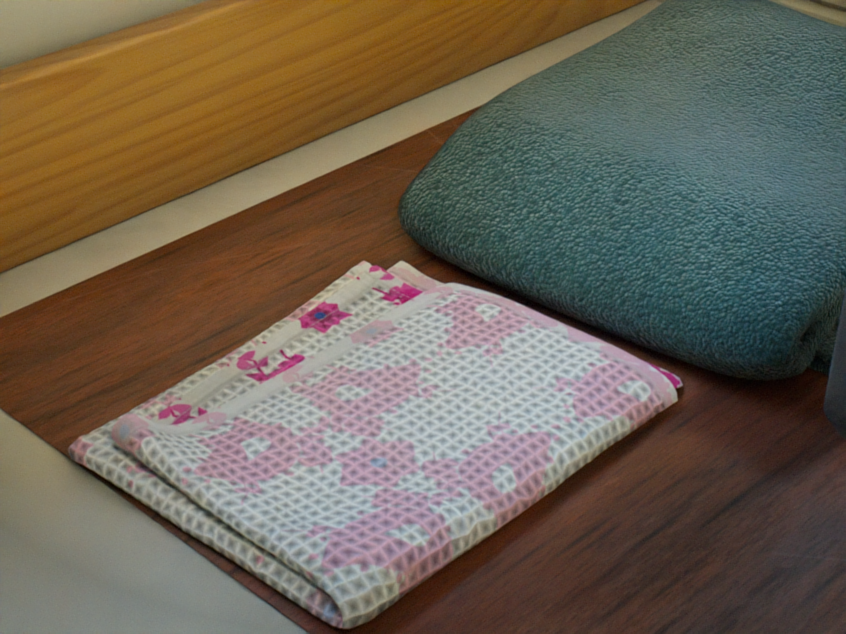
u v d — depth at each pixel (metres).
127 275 0.888
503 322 0.819
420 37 1.071
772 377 0.786
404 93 1.074
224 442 0.734
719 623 0.662
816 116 0.931
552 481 0.724
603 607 0.669
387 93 1.063
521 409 0.756
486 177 0.896
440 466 0.719
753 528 0.712
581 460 0.738
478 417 0.750
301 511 0.690
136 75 0.917
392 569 0.661
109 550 0.699
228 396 0.774
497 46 1.127
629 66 0.986
